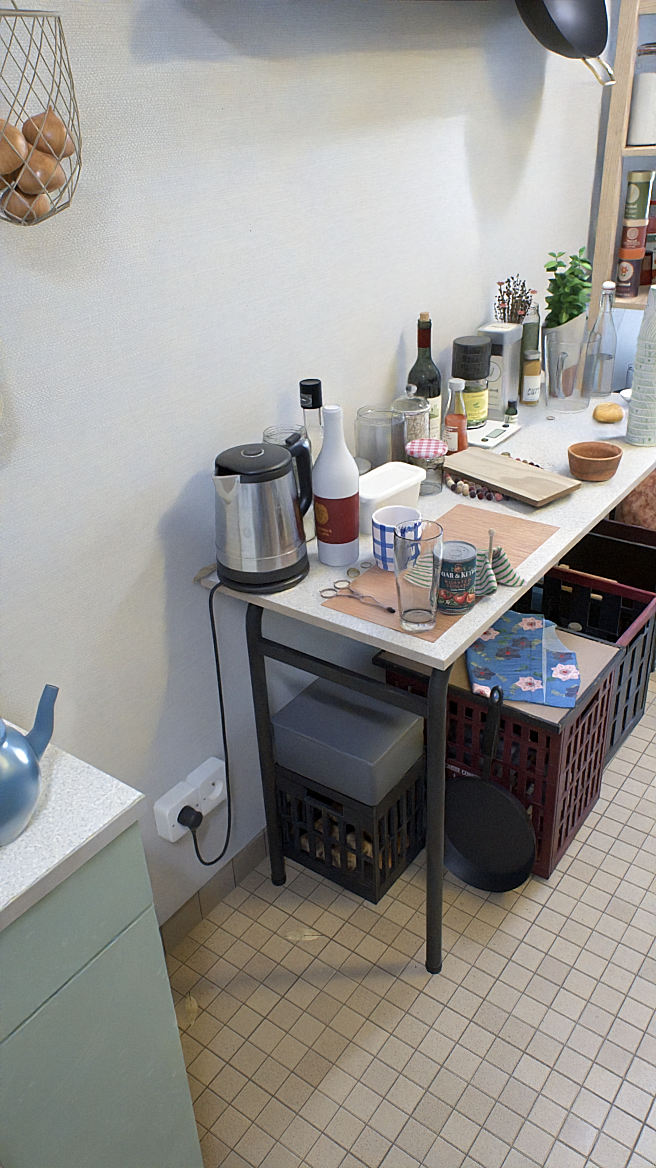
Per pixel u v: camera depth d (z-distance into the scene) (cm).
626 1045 163.6
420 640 140.9
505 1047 164.2
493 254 220.5
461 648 139.9
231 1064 164.0
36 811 97.7
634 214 255.0
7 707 136.4
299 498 163.7
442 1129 152.6
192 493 156.6
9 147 100.6
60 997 98.7
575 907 190.0
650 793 217.6
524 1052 163.4
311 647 200.4
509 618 207.3
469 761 211.2
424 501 185.5
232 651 177.5
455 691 185.7
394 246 186.2
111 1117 112.2
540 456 203.1
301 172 158.0
